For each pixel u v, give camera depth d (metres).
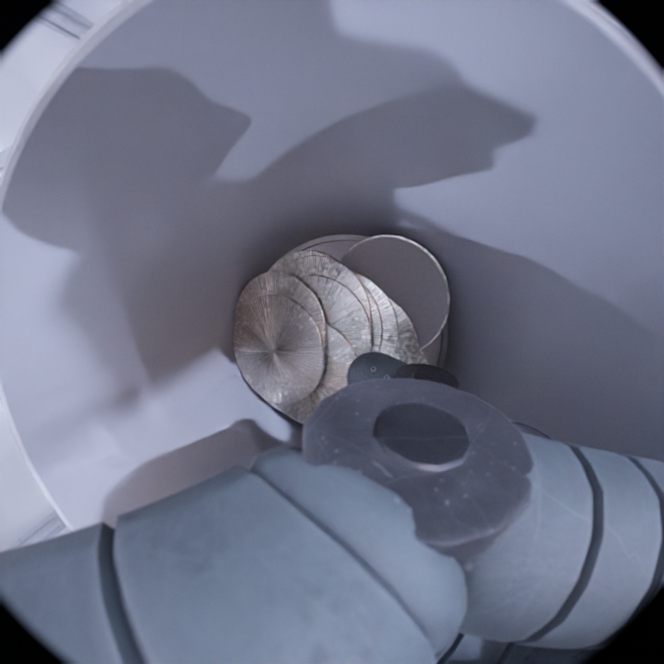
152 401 0.161
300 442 0.261
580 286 0.062
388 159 0.091
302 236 0.233
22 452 0.069
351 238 0.245
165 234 0.122
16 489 0.276
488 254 0.111
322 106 0.066
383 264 0.197
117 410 0.133
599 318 0.058
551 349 0.091
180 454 0.168
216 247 0.168
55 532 0.335
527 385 0.114
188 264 0.159
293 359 0.220
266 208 0.154
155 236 0.117
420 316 0.196
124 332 0.135
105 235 0.090
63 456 0.091
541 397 0.101
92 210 0.075
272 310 0.223
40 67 0.151
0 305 0.057
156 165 0.078
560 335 0.083
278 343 0.226
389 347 0.202
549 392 0.095
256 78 0.052
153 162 0.076
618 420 0.052
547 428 0.094
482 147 0.057
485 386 0.164
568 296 0.070
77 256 0.084
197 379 0.209
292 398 0.228
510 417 0.127
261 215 0.162
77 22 0.141
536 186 0.054
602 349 0.059
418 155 0.080
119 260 0.108
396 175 0.102
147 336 0.155
